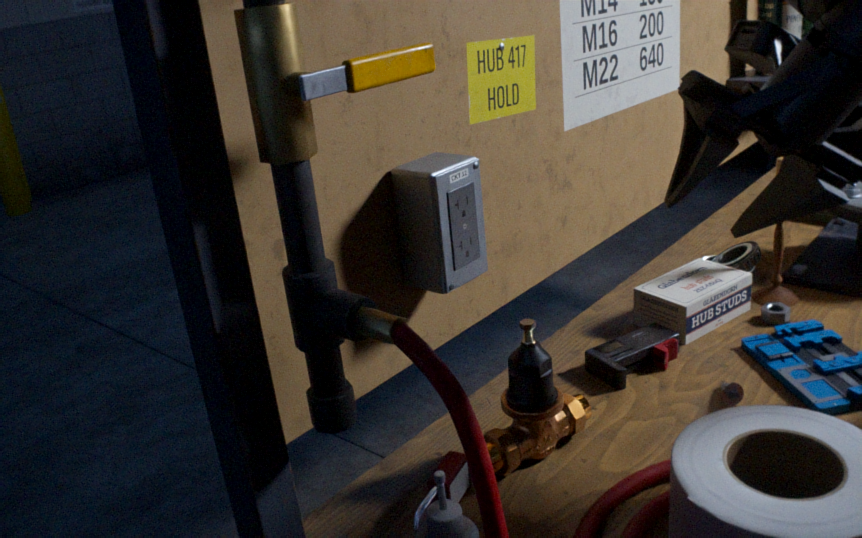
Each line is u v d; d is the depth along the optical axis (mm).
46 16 5339
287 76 488
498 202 781
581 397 757
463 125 719
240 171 541
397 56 521
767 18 1156
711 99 505
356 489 716
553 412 697
